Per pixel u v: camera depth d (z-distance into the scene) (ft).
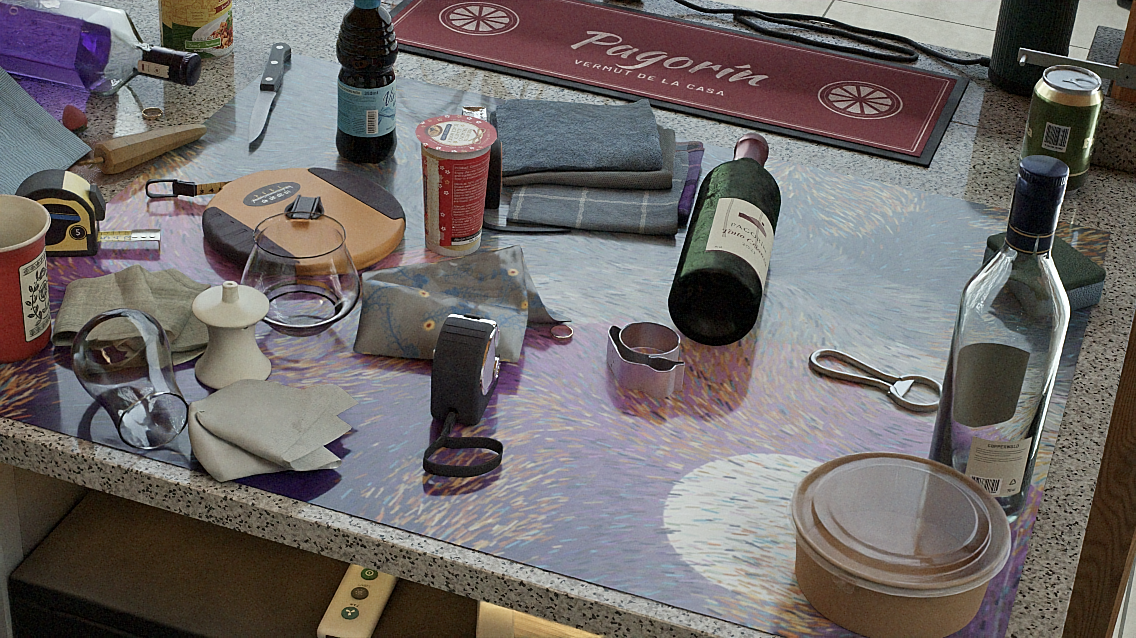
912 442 5.061
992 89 6.887
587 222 5.863
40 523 5.412
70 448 4.826
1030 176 4.340
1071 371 5.389
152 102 6.408
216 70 6.635
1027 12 6.689
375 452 4.883
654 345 5.348
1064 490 4.933
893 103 6.711
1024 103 6.808
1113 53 6.712
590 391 5.164
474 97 6.575
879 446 5.037
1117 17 15.290
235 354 5.048
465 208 5.606
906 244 5.922
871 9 15.124
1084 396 5.296
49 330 5.168
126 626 5.193
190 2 6.567
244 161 6.103
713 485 4.854
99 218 5.553
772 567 4.602
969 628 4.463
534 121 6.297
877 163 6.362
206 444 4.753
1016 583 4.608
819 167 6.314
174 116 6.335
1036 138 6.155
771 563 4.614
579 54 6.886
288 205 5.742
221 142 6.198
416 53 6.829
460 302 5.290
